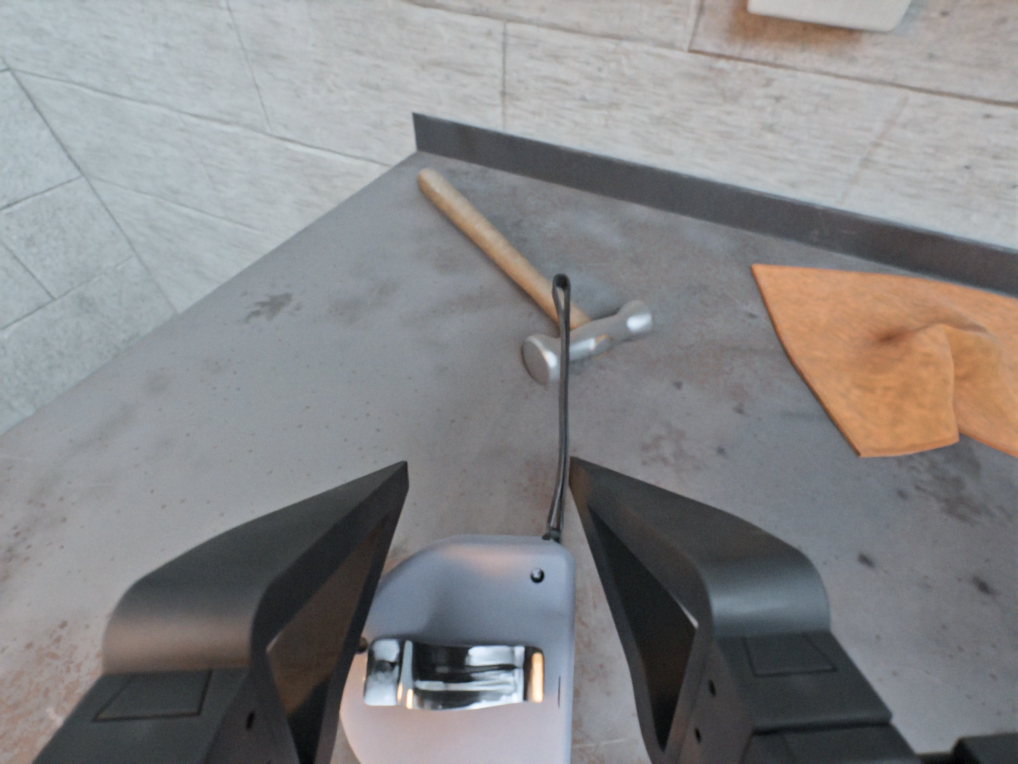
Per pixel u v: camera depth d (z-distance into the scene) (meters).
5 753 0.185
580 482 0.133
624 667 0.218
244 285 0.387
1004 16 0.356
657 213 0.514
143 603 0.062
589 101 0.510
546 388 0.332
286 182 0.775
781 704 0.059
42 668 0.204
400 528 0.256
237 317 0.361
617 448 0.301
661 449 0.303
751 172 0.498
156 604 0.062
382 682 0.107
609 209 0.514
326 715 0.088
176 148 0.822
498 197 0.516
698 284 0.429
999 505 0.290
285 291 0.385
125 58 0.723
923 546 0.269
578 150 0.507
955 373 0.356
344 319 0.367
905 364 0.339
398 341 0.354
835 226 0.462
